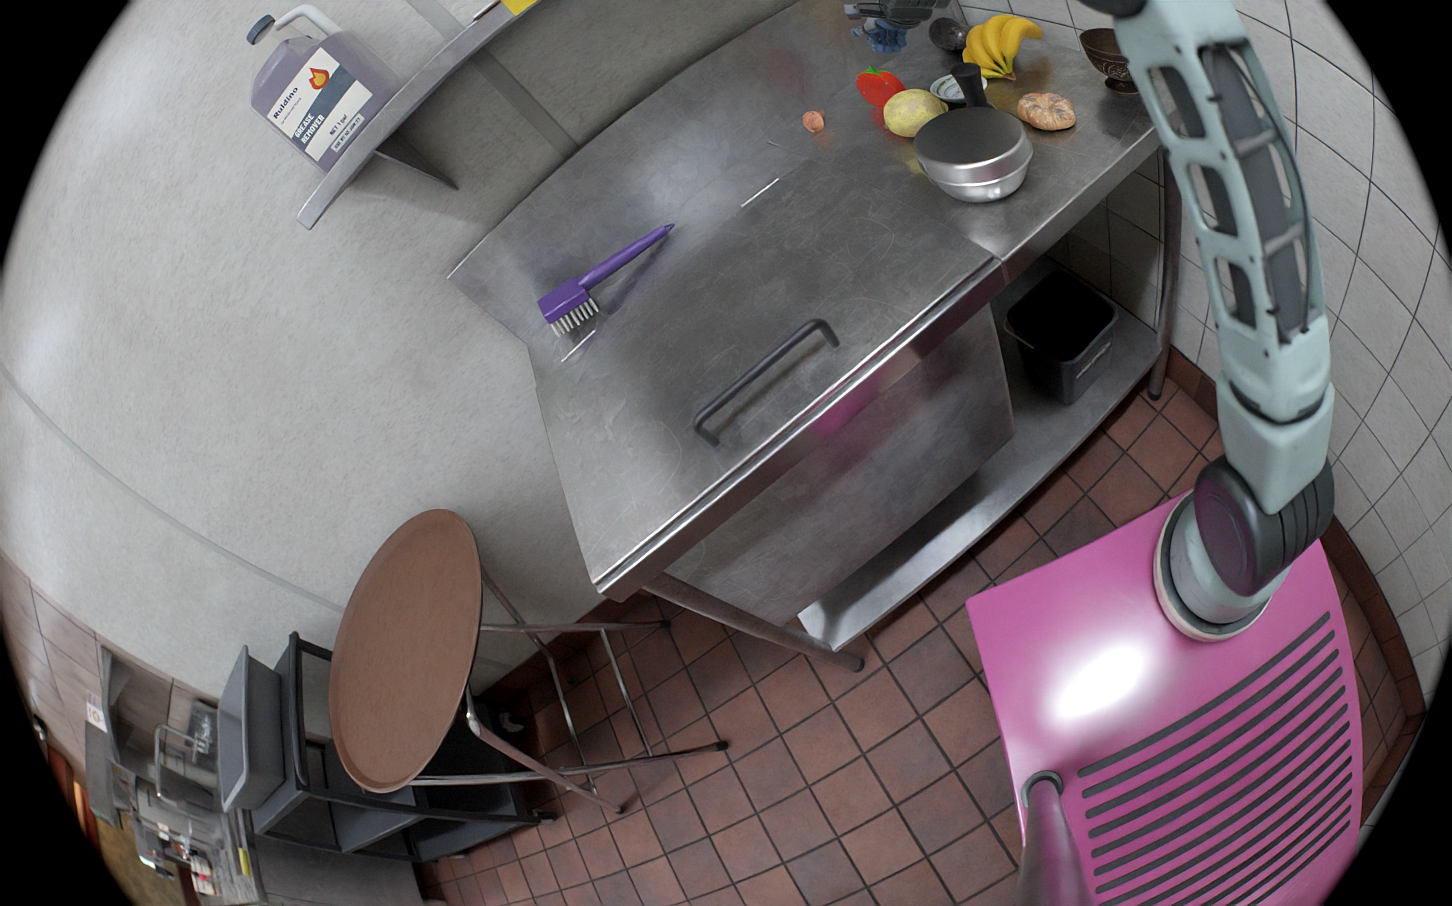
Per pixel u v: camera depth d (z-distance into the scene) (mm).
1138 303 1054
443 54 429
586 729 1554
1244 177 161
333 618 1177
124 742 817
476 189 757
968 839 898
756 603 806
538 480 1204
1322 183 300
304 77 376
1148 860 327
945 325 537
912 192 627
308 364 786
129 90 223
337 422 885
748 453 553
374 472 994
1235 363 254
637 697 1521
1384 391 330
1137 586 506
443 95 626
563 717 1615
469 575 845
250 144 490
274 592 1032
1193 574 385
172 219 461
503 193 783
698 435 561
